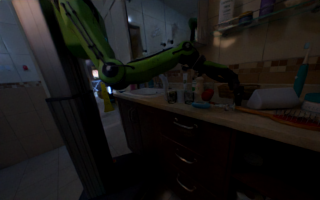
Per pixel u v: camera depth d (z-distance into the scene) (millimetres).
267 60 608
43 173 1227
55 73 480
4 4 1177
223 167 465
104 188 701
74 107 526
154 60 363
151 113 781
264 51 606
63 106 511
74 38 486
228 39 710
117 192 732
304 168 375
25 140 1433
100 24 526
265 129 306
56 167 1299
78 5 352
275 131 291
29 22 416
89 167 631
